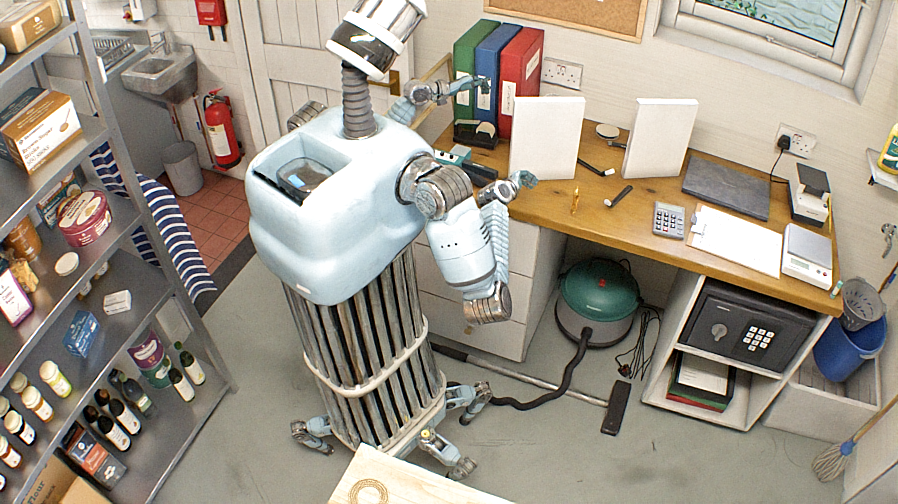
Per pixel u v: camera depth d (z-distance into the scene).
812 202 1.736
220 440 2.095
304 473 2.032
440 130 2.460
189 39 2.615
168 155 3.088
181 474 1.964
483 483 2.045
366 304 1.366
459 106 1.993
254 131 2.696
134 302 1.671
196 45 2.628
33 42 0.957
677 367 2.166
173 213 1.754
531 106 1.654
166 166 2.976
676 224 1.717
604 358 2.459
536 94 2.089
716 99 1.869
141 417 2.019
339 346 1.360
